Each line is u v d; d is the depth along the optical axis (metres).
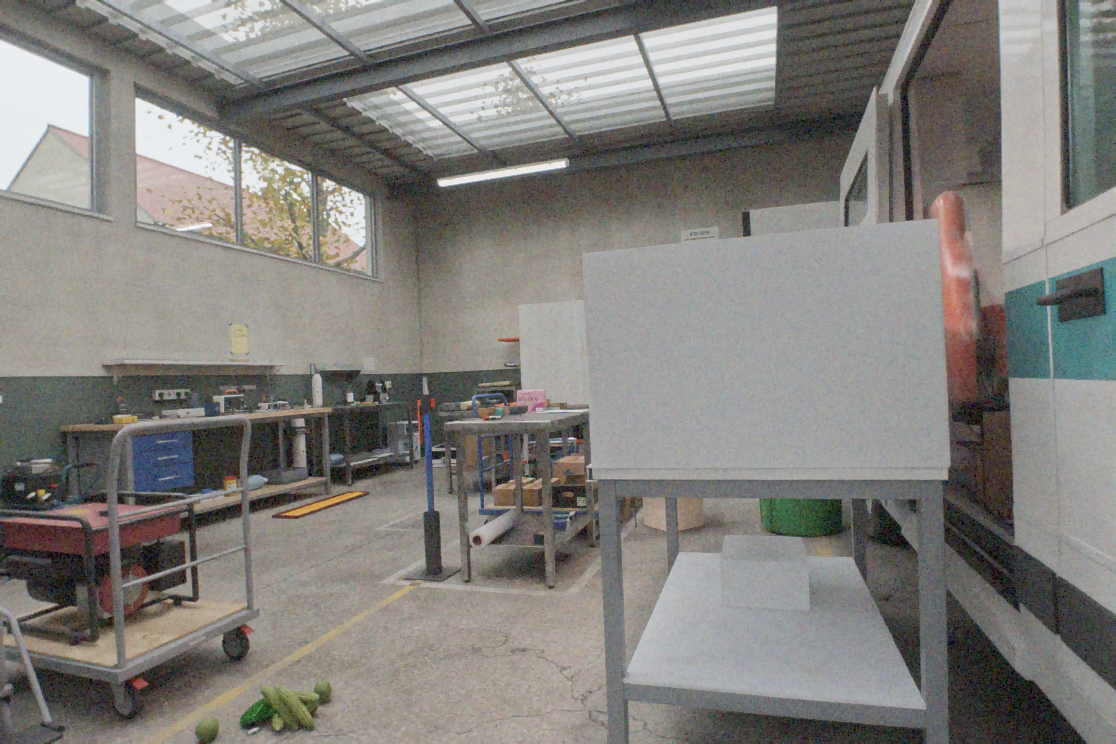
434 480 6.867
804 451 1.516
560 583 3.203
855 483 1.496
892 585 2.920
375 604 2.994
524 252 8.790
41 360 4.306
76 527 2.108
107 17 4.543
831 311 1.496
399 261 8.853
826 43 5.469
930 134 2.802
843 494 1.504
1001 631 1.516
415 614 2.843
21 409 4.166
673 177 8.135
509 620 2.729
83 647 2.050
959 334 2.380
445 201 9.175
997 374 2.358
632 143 7.659
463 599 3.021
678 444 1.608
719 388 1.576
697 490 1.609
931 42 2.275
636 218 8.291
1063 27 1.117
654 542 3.916
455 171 8.393
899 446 1.452
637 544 3.888
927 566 1.448
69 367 4.492
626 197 8.332
